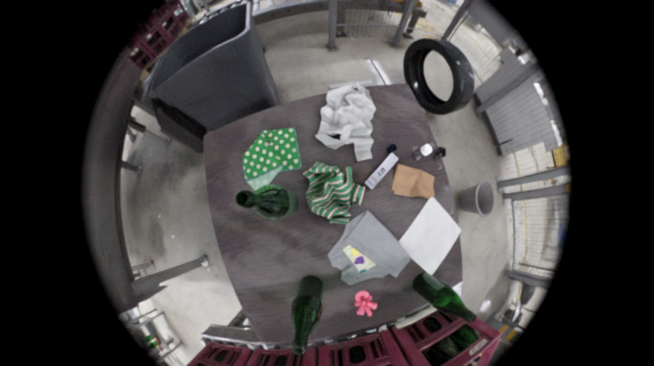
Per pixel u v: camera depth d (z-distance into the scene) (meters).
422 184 0.539
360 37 1.421
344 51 1.380
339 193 0.497
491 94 1.033
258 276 0.516
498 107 1.010
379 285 0.513
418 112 0.594
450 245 0.525
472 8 0.487
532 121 0.601
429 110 1.172
